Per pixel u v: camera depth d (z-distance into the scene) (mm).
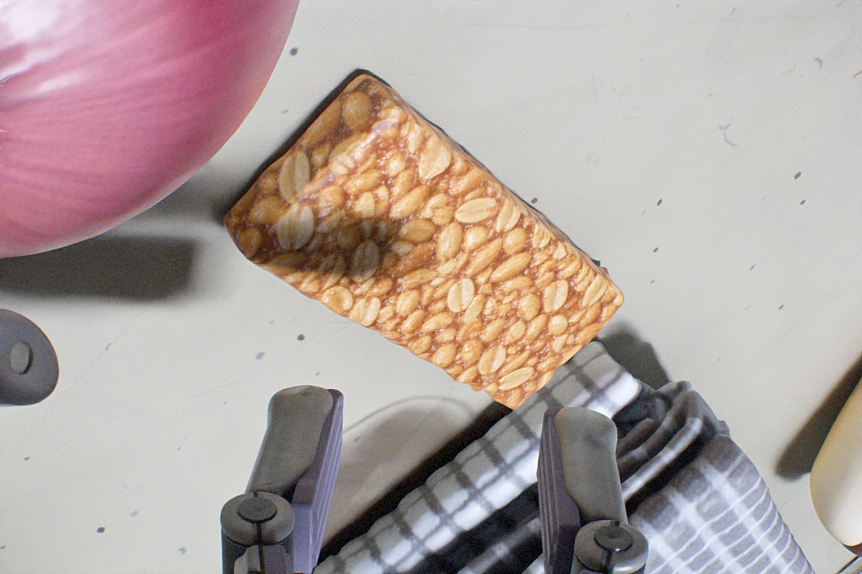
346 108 249
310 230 254
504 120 286
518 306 312
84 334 261
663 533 343
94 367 270
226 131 135
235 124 137
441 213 272
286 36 137
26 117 111
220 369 292
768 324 429
